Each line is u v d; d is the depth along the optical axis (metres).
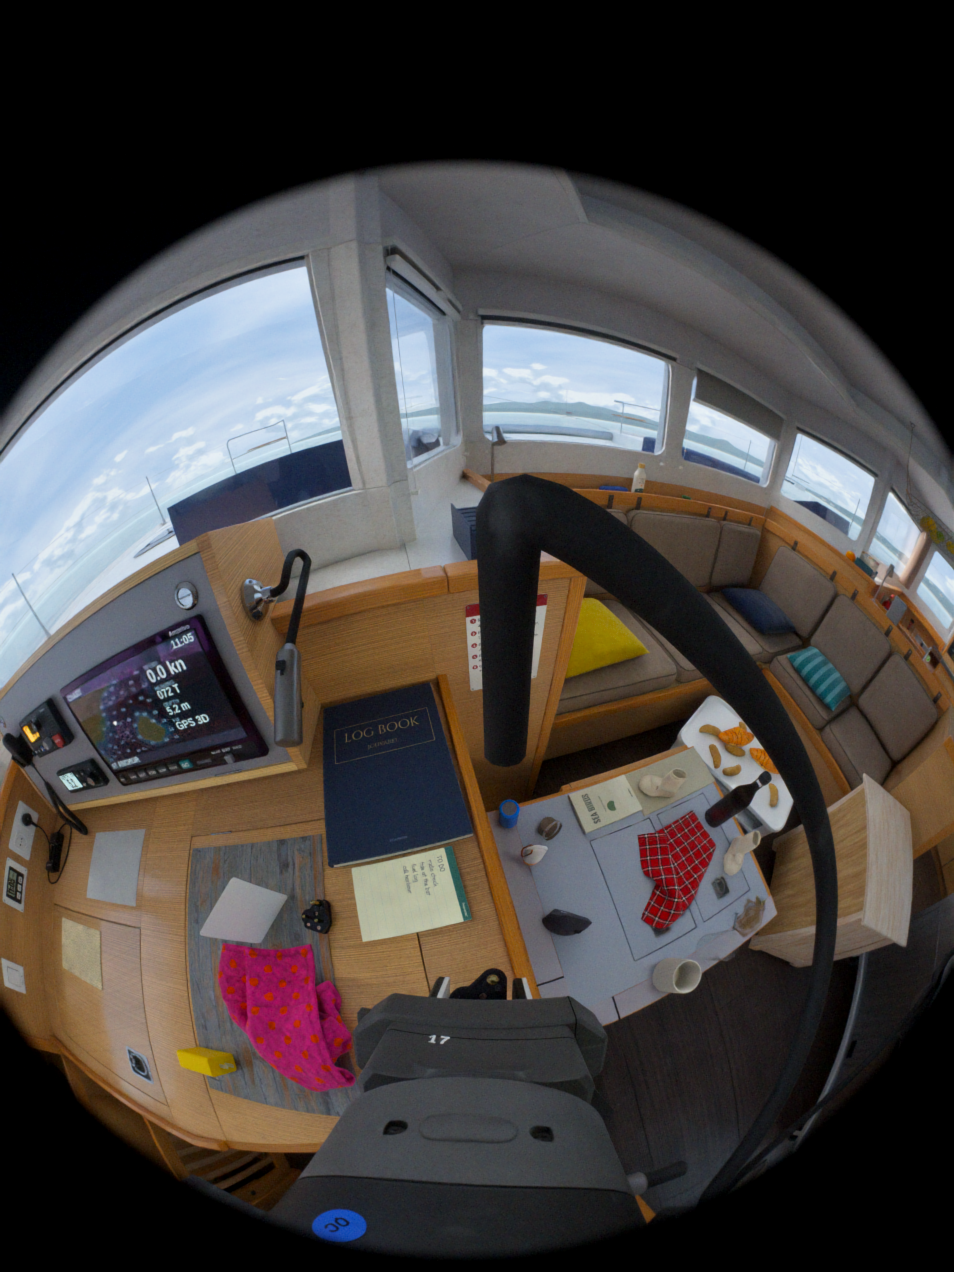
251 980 0.272
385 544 0.585
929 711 0.391
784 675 1.095
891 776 0.593
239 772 0.444
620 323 0.561
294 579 0.552
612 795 0.843
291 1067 0.194
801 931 0.524
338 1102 0.188
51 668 0.241
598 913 0.661
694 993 0.697
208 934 0.243
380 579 0.455
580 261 0.266
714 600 1.441
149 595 0.268
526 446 1.013
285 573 0.366
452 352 0.648
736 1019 0.564
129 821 0.439
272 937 0.340
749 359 0.514
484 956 0.335
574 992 0.544
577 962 0.591
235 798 0.485
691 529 1.186
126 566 1.313
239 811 0.469
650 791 0.826
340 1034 0.241
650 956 0.569
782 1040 0.392
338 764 0.506
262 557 0.402
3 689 0.184
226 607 0.308
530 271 0.383
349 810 0.454
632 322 0.547
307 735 0.495
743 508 1.294
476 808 0.447
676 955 0.555
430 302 0.405
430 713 0.563
